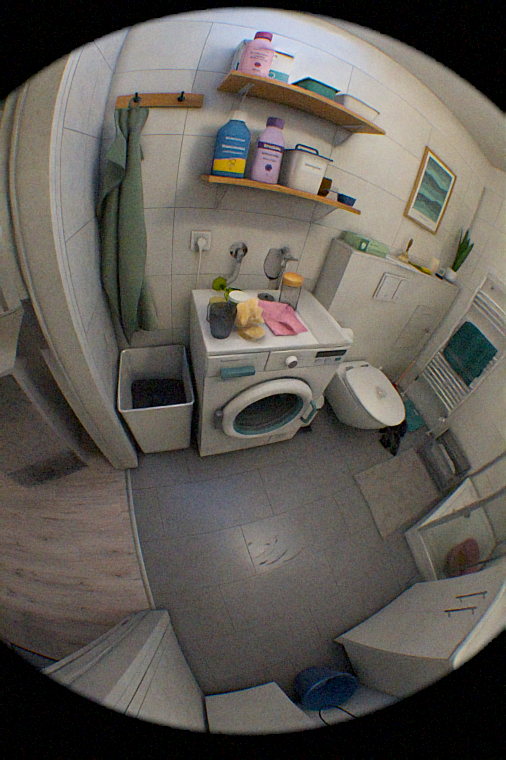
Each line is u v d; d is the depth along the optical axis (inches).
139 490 44.66
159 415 40.13
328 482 53.41
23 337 26.63
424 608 18.73
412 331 60.98
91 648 8.52
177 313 43.97
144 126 18.08
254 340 32.14
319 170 24.09
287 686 15.56
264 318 35.47
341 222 37.82
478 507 25.89
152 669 8.97
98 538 34.78
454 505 45.12
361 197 34.09
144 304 36.66
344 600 32.34
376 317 51.24
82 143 12.61
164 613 25.14
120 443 38.72
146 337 45.69
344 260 38.46
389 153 26.56
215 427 41.61
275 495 49.63
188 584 32.91
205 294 38.44
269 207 33.21
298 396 41.71
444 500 47.72
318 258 43.15
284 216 35.01
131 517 40.04
